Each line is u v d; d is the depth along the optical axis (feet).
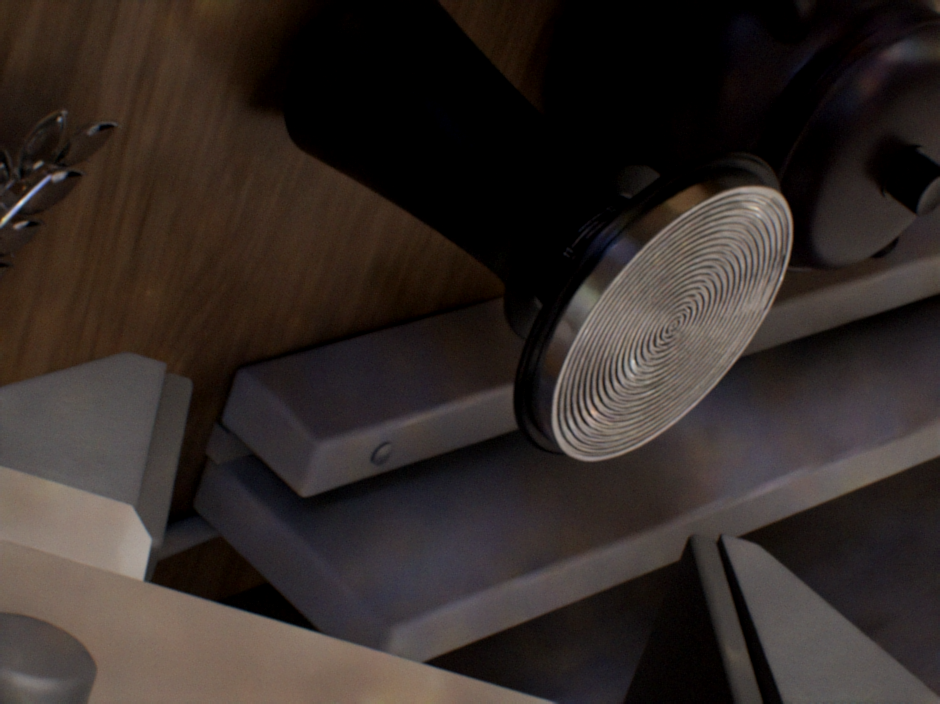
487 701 0.401
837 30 1.775
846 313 2.222
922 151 1.825
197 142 1.645
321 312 1.852
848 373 2.230
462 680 0.405
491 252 1.575
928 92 1.788
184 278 1.719
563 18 1.844
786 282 2.161
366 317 1.895
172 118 1.615
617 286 1.471
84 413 0.521
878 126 1.768
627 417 1.576
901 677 0.534
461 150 1.579
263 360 1.837
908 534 2.448
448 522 1.878
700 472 2.034
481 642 2.119
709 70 1.765
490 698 0.403
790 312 2.146
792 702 0.501
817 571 2.351
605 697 2.111
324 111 1.623
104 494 0.484
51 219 1.592
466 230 1.584
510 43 1.817
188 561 1.923
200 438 1.840
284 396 1.804
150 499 0.502
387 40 1.613
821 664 0.526
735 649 0.529
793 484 2.077
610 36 1.807
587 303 1.467
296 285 1.811
